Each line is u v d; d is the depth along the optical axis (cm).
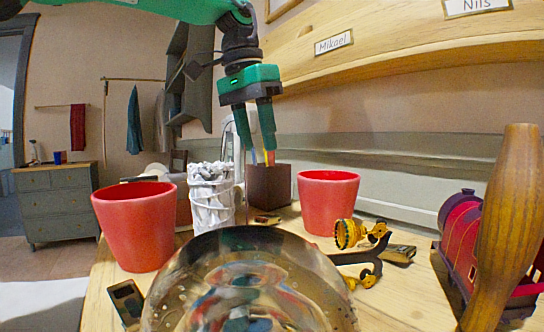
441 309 13.9
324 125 49.6
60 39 140.7
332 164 48.6
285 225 37.7
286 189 48.3
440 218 20.2
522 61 16.4
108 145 193.8
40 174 120.1
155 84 219.2
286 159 62.0
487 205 5.2
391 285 19.0
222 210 18.3
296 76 43.7
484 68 21.8
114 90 191.1
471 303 5.4
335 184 29.4
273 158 47.6
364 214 42.2
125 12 181.0
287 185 48.4
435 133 28.7
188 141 150.2
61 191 133.8
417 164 32.2
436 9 20.0
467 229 14.5
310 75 40.4
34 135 138.6
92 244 155.3
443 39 20.3
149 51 208.5
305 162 55.8
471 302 5.4
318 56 38.2
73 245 145.0
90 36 162.3
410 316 14.1
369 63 30.0
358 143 40.8
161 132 183.2
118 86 193.2
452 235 16.8
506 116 20.2
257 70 27.6
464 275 12.7
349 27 31.8
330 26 34.9
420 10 21.8
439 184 29.7
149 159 224.3
